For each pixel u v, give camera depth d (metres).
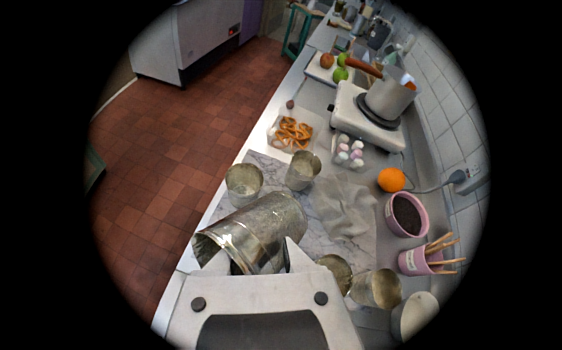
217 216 0.374
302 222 0.172
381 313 0.350
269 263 0.126
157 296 0.901
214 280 0.077
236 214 0.145
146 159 1.309
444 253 0.409
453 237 0.426
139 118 1.480
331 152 0.534
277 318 0.051
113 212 1.052
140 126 1.442
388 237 0.454
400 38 1.209
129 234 1.022
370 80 0.881
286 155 0.510
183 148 1.444
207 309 0.064
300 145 0.521
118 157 1.250
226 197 0.401
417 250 0.379
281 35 3.192
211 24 1.579
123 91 1.592
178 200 1.223
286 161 0.499
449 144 0.547
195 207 1.231
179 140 1.473
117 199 1.102
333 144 0.541
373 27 1.310
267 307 0.067
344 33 1.334
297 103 0.650
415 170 0.631
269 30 3.046
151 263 0.981
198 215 1.209
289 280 0.080
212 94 1.863
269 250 0.129
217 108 1.773
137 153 1.312
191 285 0.073
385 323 0.339
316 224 0.422
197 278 0.077
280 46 2.899
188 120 1.605
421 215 0.485
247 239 0.123
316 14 1.958
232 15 1.840
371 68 0.469
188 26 1.303
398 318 0.313
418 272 0.366
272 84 2.223
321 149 0.558
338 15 1.650
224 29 1.836
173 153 1.397
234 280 0.078
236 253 0.111
